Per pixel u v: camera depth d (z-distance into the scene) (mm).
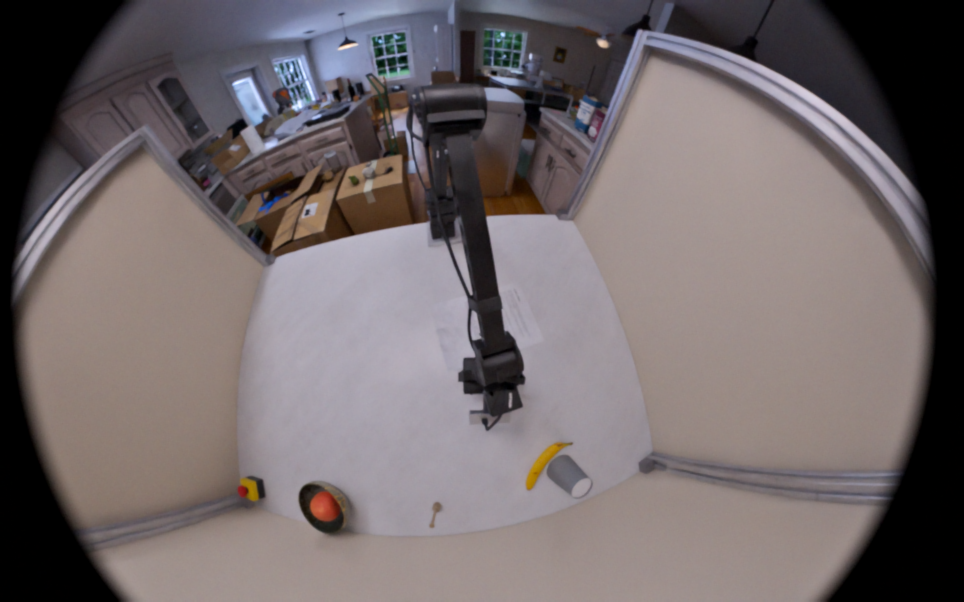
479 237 251
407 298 631
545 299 647
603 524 258
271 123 1285
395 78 3289
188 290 289
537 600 117
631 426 469
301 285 638
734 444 179
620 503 304
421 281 658
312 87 2556
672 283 395
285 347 534
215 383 350
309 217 1074
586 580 130
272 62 1173
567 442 461
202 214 318
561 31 2303
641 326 525
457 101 177
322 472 383
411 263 688
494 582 173
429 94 166
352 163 1594
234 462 309
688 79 151
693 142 225
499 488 408
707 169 221
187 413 212
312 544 216
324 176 1344
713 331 281
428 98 168
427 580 181
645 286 495
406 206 1442
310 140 1214
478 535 331
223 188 1016
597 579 124
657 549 125
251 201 1258
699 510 145
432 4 1426
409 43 2487
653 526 182
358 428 457
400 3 1202
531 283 670
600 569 142
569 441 462
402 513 360
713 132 170
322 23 1102
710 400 271
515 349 302
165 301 204
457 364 552
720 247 245
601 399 511
